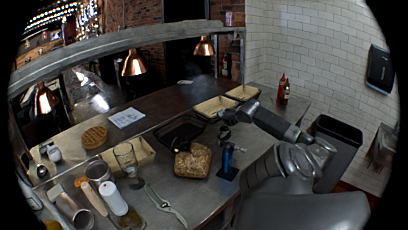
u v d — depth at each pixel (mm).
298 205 135
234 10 1338
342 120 1335
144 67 939
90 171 547
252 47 1485
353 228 90
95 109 3355
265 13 1475
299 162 222
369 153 1141
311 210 127
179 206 573
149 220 514
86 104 3603
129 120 1046
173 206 572
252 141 881
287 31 1447
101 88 4461
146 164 751
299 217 123
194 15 9733
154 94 1425
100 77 5408
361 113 1150
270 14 1487
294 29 1386
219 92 1417
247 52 1453
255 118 607
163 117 1108
